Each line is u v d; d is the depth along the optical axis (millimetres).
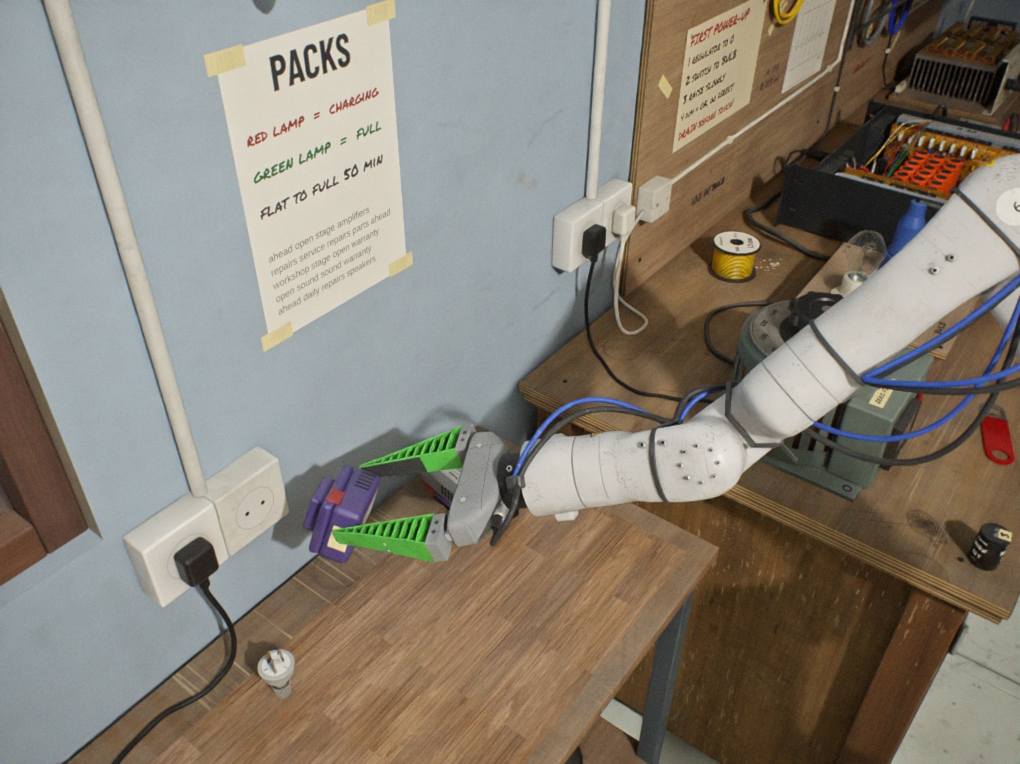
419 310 1162
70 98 687
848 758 1422
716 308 1595
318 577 1136
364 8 891
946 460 1290
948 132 1967
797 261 1749
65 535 868
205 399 917
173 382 848
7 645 834
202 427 929
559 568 1148
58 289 739
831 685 1432
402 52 957
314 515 917
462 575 1138
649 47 1357
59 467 833
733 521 1385
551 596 1112
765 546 1370
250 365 951
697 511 1424
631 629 1075
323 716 978
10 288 705
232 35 781
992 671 1976
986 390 663
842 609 1336
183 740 955
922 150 1974
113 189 722
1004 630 2064
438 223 1124
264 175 867
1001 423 1352
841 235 1798
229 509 955
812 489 1240
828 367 735
